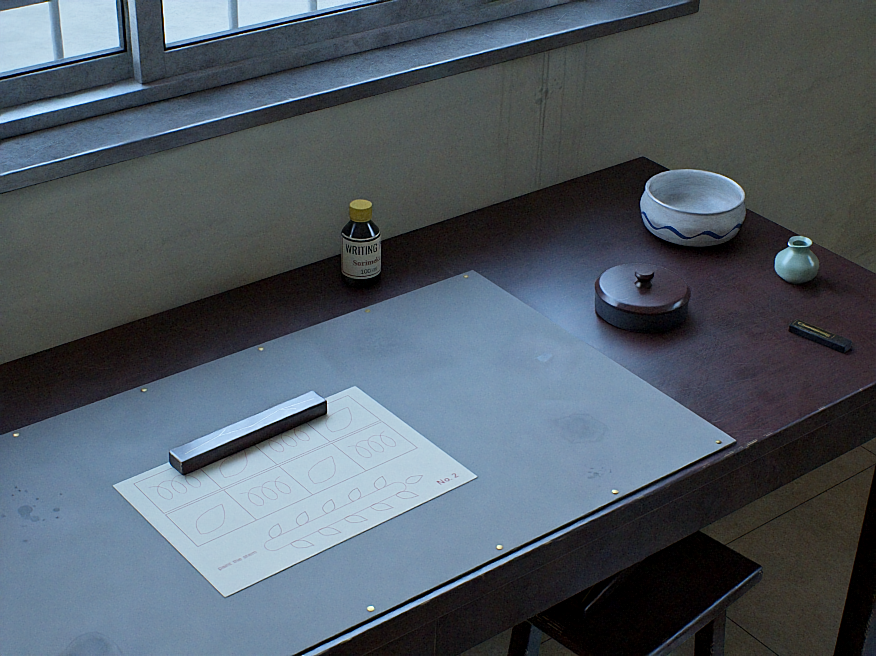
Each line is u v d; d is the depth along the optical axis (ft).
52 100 6.133
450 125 7.084
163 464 5.484
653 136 8.021
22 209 5.877
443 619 5.190
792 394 6.008
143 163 6.130
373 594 4.904
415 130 6.963
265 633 4.732
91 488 5.349
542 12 7.415
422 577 4.983
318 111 6.568
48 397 5.858
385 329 6.340
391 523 5.224
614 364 6.147
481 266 6.858
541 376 6.056
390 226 7.129
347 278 6.646
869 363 6.223
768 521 9.250
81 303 6.240
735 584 6.548
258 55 6.585
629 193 7.553
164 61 6.308
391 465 5.508
